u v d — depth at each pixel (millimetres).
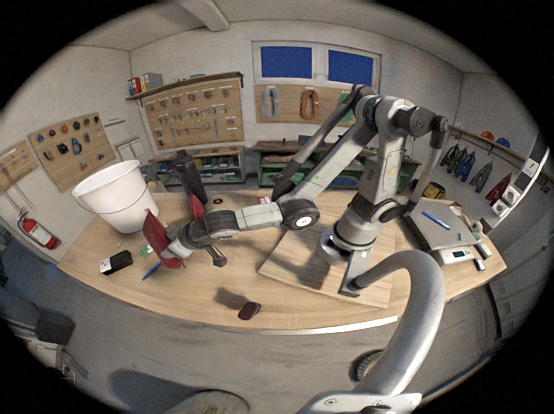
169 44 698
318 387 408
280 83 1364
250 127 1914
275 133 1976
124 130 1460
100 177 451
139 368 426
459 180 1487
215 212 196
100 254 408
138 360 492
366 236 289
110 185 345
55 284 823
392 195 231
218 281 367
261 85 1387
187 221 550
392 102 97
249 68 1187
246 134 2004
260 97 1532
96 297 883
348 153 176
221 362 616
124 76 911
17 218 360
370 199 238
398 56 648
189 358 613
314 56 1001
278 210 204
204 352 674
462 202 1476
